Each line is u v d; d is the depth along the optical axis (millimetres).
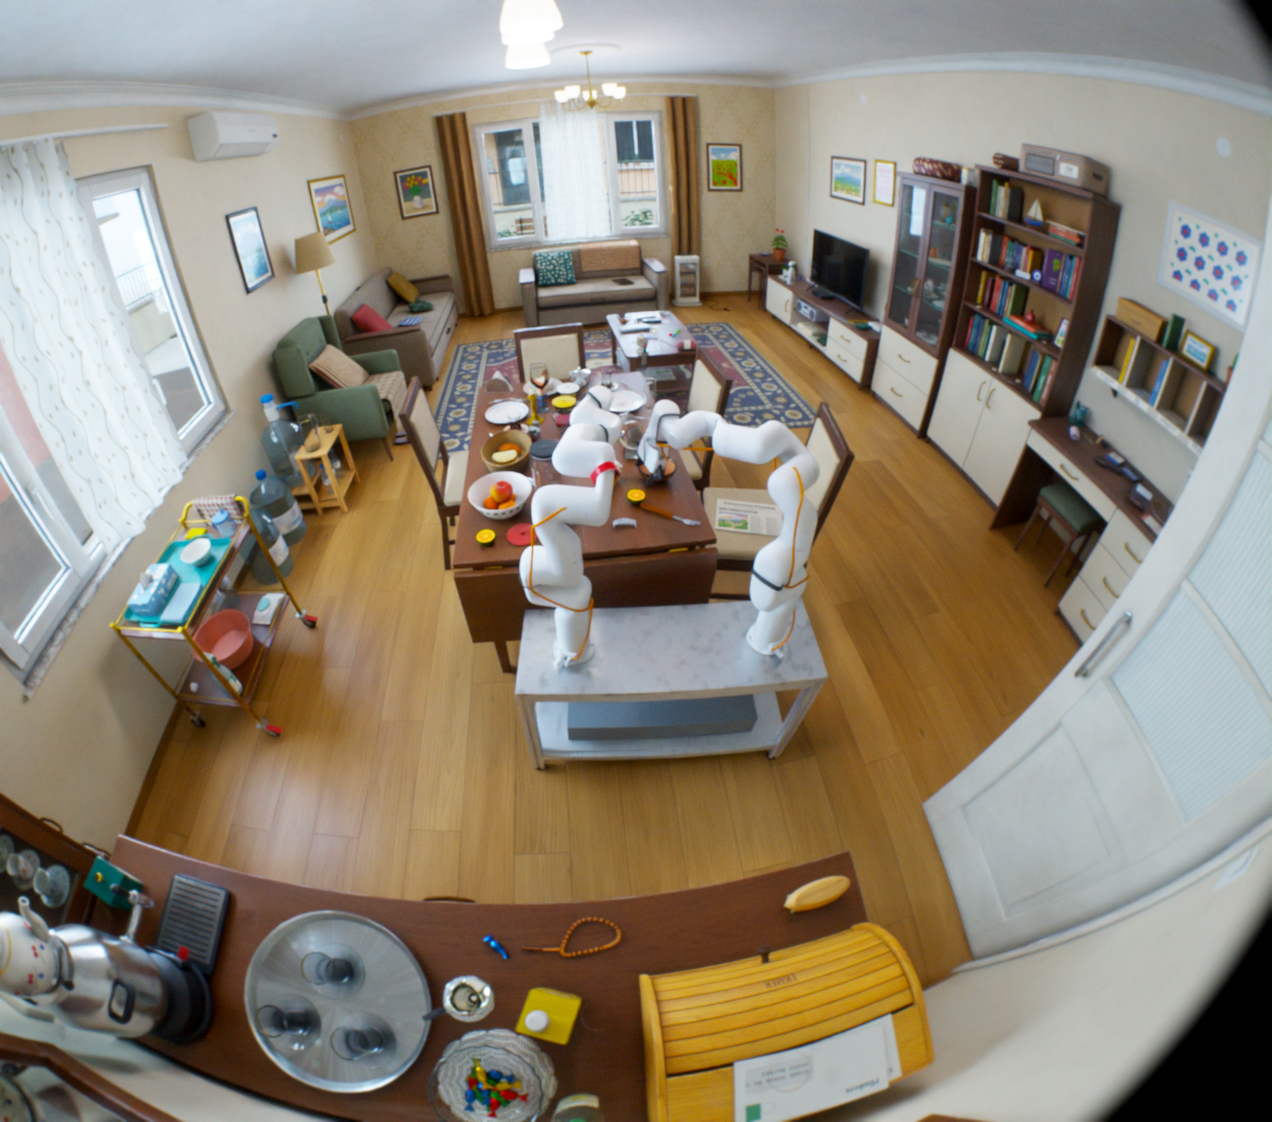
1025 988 310
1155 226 935
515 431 2112
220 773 1753
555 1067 453
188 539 1986
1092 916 369
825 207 4241
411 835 1545
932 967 763
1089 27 623
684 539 1577
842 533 2469
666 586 1640
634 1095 391
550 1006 443
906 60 2277
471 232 5550
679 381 3869
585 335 5255
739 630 1448
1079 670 658
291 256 3643
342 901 725
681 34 2667
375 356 3839
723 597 2055
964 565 2084
